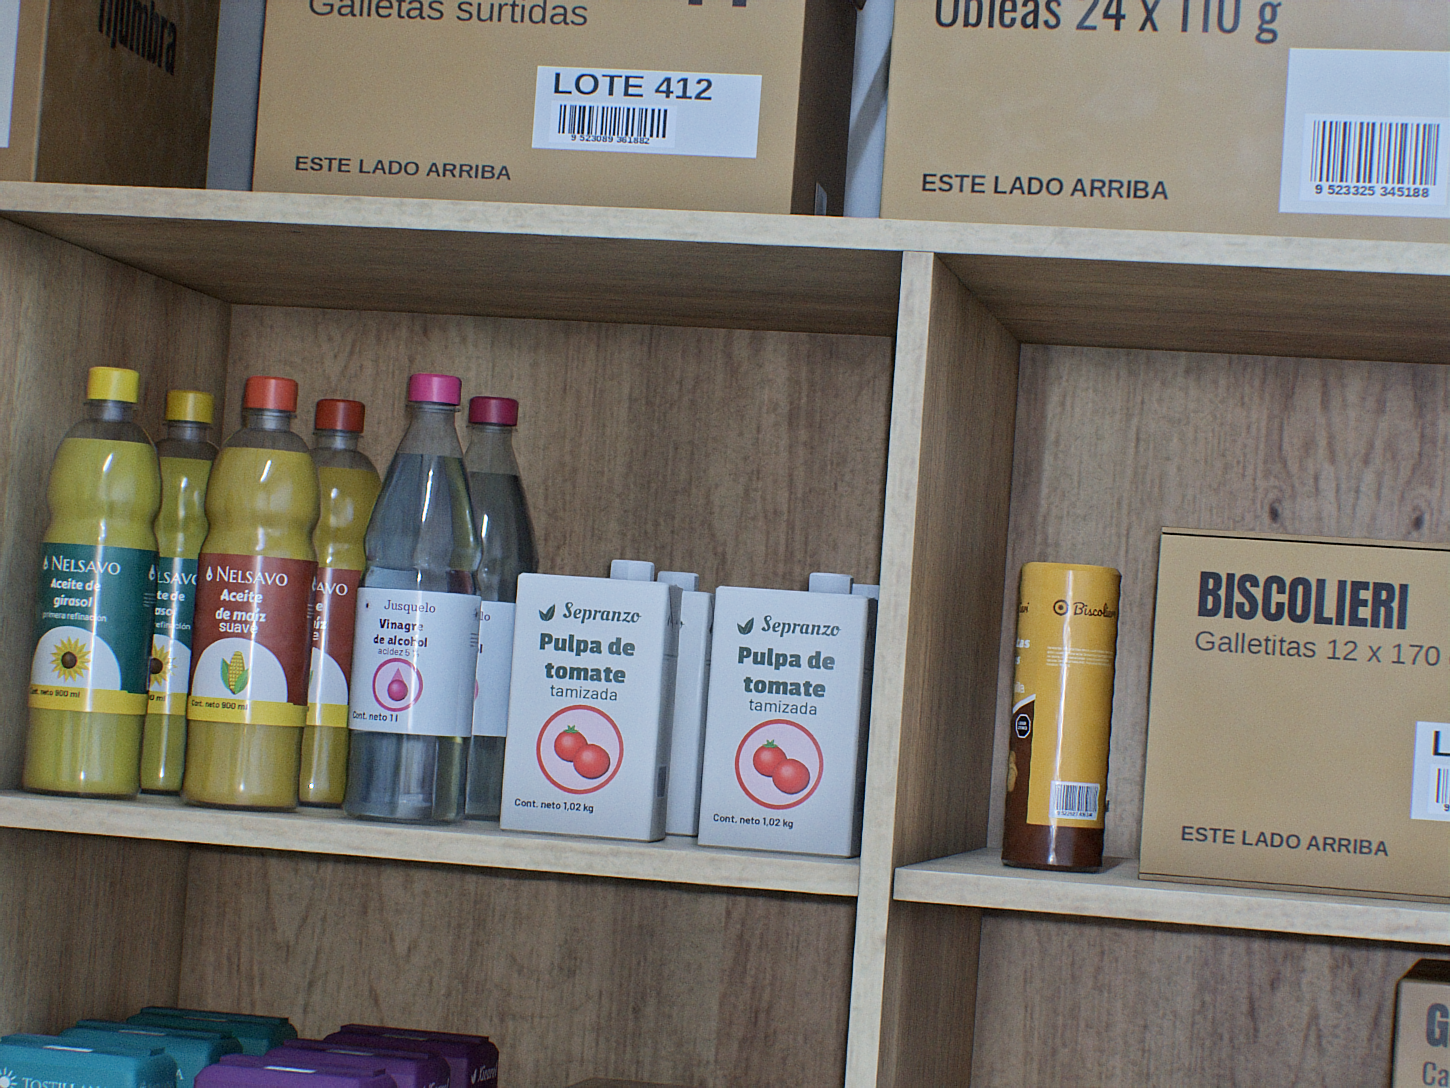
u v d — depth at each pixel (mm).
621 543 2499
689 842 2147
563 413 2513
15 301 2174
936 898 1990
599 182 2150
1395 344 2295
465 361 2529
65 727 2156
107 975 2401
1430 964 2194
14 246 2167
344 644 2282
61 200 2108
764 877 2010
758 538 2480
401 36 2176
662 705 2105
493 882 2504
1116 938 2415
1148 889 1967
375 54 2178
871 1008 1986
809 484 2475
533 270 2227
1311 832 2053
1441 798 2040
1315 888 2051
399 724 2114
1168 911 1964
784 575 2475
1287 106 2037
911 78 2093
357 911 2522
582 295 2348
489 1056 2367
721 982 2467
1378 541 2055
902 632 1994
